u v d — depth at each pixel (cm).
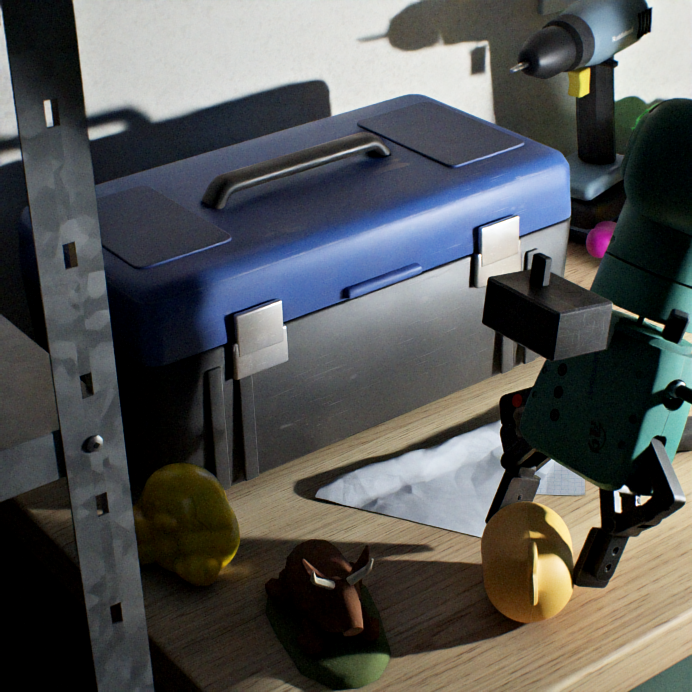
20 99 75.3
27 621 125.9
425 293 121.8
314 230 114.8
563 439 103.2
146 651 93.8
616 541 101.2
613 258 100.5
